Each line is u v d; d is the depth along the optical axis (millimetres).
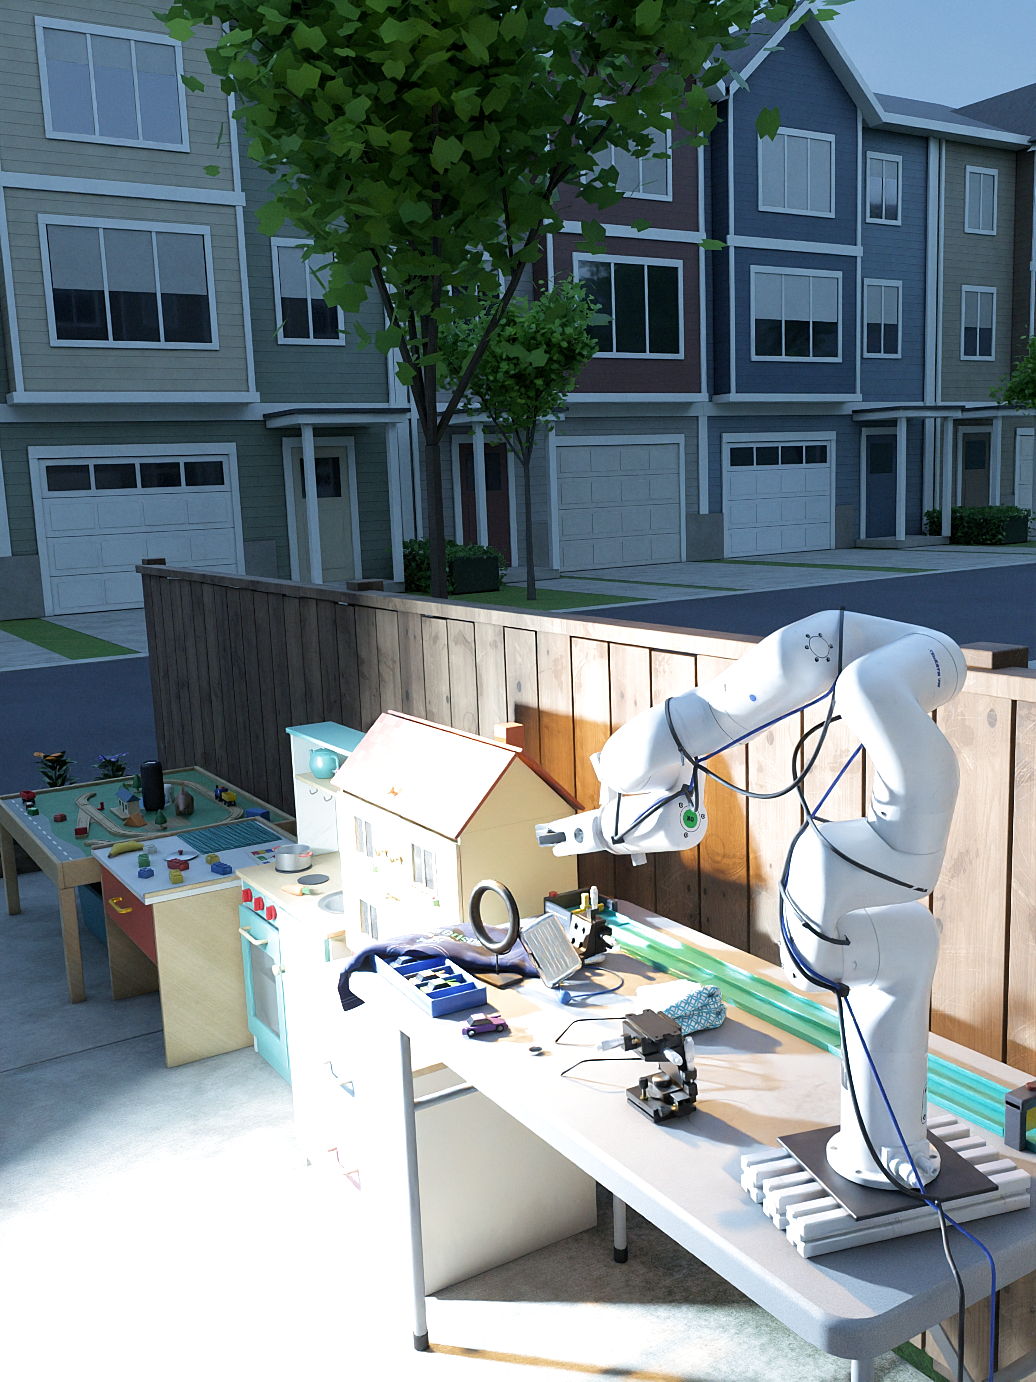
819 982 1351
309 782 3472
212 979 3559
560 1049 1880
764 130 4788
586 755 2894
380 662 3773
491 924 2492
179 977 3507
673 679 2587
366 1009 2691
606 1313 2417
